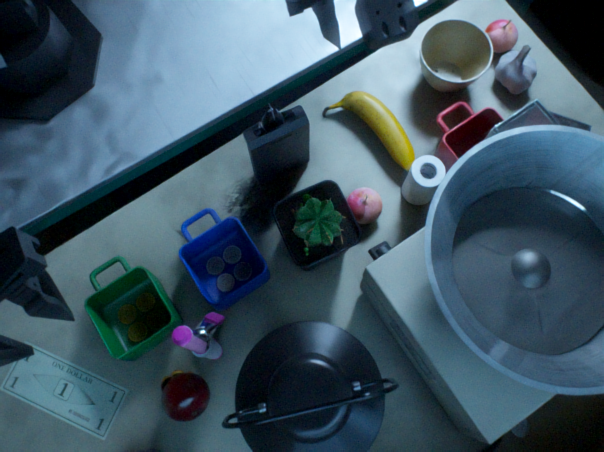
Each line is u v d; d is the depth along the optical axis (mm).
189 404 663
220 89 843
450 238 591
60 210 815
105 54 863
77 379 726
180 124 829
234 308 749
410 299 625
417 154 805
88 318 749
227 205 789
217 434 706
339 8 878
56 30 801
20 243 434
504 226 634
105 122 832
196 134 844
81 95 843
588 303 609
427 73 774
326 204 667
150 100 840
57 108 829
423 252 639
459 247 628
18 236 439
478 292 614
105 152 818
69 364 732
